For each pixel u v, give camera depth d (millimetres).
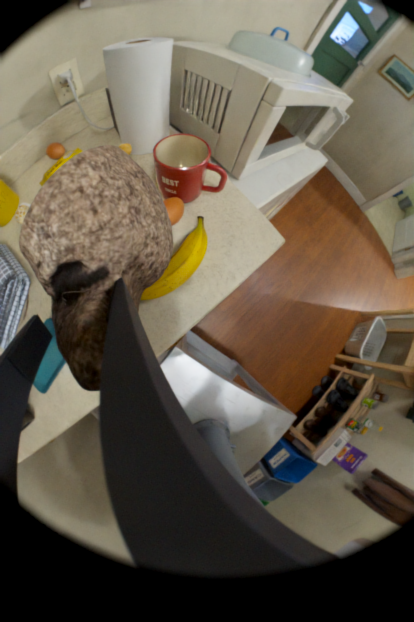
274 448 834
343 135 1369
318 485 504
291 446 847
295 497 492
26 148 178
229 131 292
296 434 872
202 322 1123
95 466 360
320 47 335
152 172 295
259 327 1202
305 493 490
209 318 1139
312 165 500
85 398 187
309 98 206
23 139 153
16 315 168
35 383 152
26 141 164
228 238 301
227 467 206
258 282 1269
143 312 245
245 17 158
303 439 794
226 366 954
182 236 283
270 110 202
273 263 1330
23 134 153
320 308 1353
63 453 286
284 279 1324
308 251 1438
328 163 1776
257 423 394
